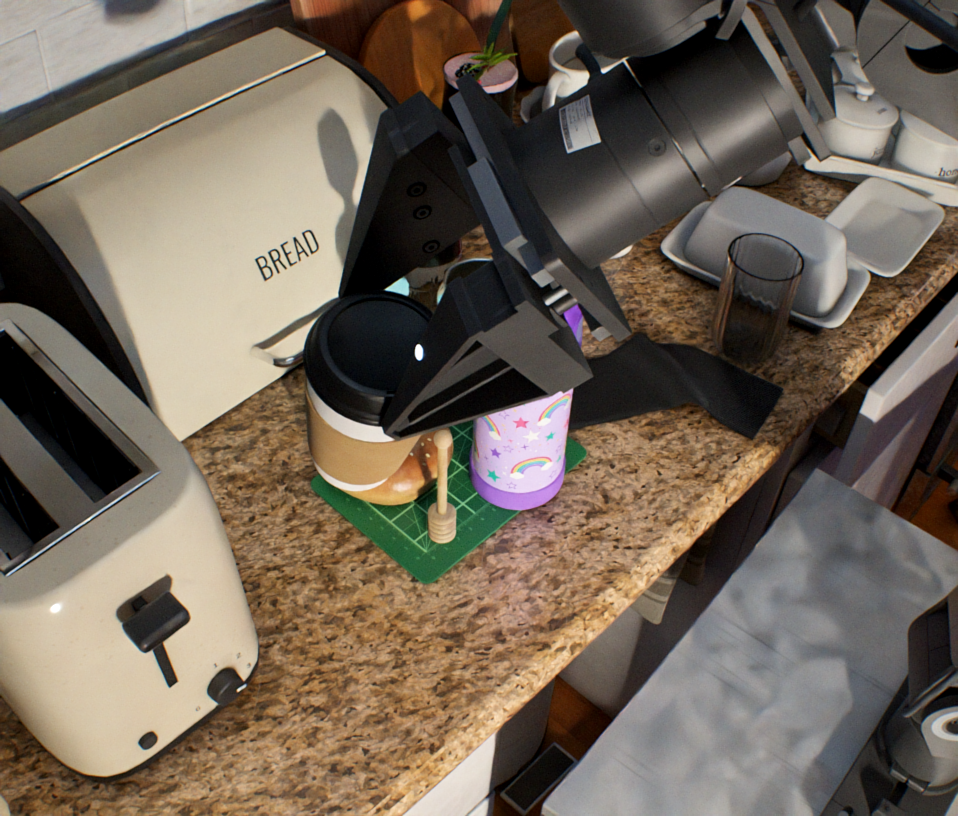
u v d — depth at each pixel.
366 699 0.697
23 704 0.584
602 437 0.863
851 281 1.000
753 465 0.855
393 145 0.413
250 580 0.757
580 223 0.385
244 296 0.830
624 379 0.905
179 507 0.563
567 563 0.778
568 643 0.738
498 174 0.388
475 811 0.853
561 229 0.386
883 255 1.036
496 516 0.801
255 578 0.759
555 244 0.368
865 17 0.325
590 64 0.437
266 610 0.741
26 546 0.622
